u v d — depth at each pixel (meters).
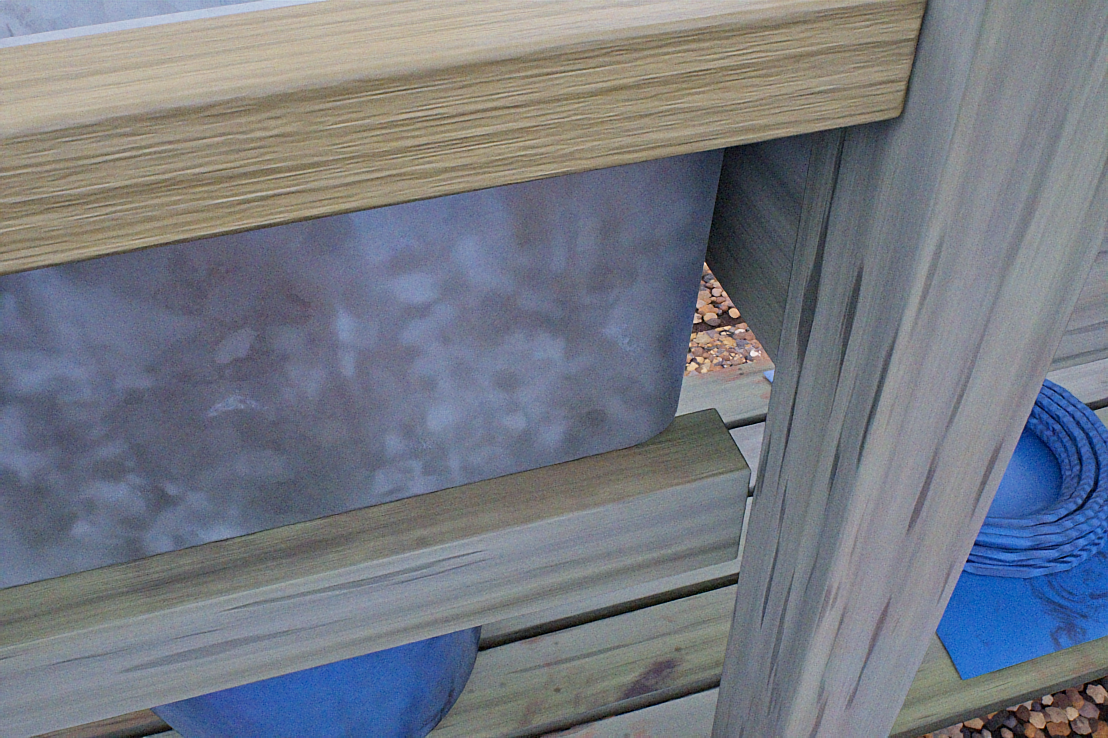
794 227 0.385
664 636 0.793
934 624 0.446
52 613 0.402
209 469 0.390
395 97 0.229
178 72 0.224
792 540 0.422
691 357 1.435
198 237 0.239
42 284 0.311
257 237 0.321
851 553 0.383
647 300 0.391
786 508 0.421
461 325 0.373
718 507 0.459
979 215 0.278
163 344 0.340
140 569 0.418
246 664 0.440
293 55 0.229
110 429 0.361
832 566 0.387
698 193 0.363
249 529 0.422
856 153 0.305
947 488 0.371
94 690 0.424
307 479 0.410
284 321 0.348
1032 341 0.325
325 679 0.567
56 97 0.217
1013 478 0.890
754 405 0.989
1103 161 0.278
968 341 0.315
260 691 0.556
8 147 0.211
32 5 0.688
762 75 0.252
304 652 0.446
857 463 0.347
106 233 0.231
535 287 0.369
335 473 0.412
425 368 0.383
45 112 0.212
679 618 0.806
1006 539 0.792
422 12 0.245
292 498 0.415
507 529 0.428
